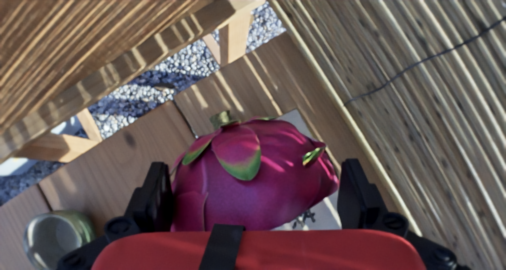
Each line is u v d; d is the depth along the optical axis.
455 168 0.315
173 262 0.108
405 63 0.306
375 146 0.464
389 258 0.107
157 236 0.118
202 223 0.171
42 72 0.424
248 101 0.502
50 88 0.475
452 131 0.292
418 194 0.424
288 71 0.507
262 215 0.164
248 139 0.181
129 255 0.111
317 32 0.432
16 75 0.392
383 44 0.319
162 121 0.495
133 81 1.238
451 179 0.335
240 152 0.175
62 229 0.468
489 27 0.194
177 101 0.498
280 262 0.107
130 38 0.486
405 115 0.355
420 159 0.374
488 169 0.272
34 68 0.404
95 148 0.489
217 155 0.179
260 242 0.114
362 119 0.455
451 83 0.263
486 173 0.277
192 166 0.186
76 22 0.374
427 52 0.269
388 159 0.451
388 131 0.409
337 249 0.111
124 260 0.109
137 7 0.422
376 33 0.320
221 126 0.200
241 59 0.506
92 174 0.486
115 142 0.491
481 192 0.298
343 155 0.502
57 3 0.325
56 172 0.484
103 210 0.483
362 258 0.107
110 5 0.384
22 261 0.473
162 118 0.495
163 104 0.497
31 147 0.599
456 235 0.382
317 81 0.508
